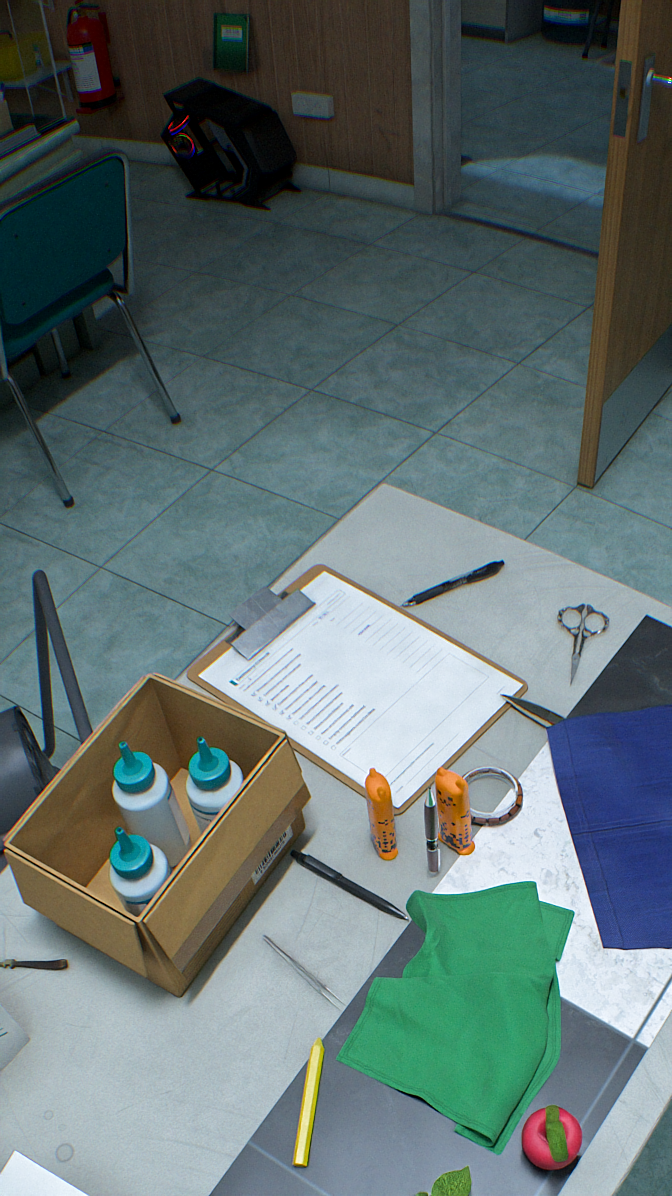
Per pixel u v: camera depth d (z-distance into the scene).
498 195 3.099
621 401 2.264
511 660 1.182
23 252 1.786
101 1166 0.943
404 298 2.771
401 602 1.219
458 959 1.024
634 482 2.405
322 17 2.481
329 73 2.672
